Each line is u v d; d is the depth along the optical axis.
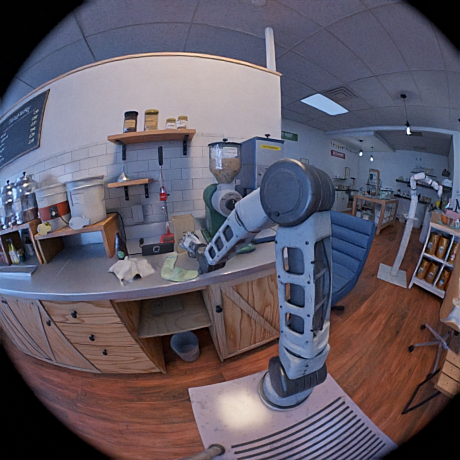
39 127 0.343
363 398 0.434
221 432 0.193
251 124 1.120
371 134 3.444
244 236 0.376
